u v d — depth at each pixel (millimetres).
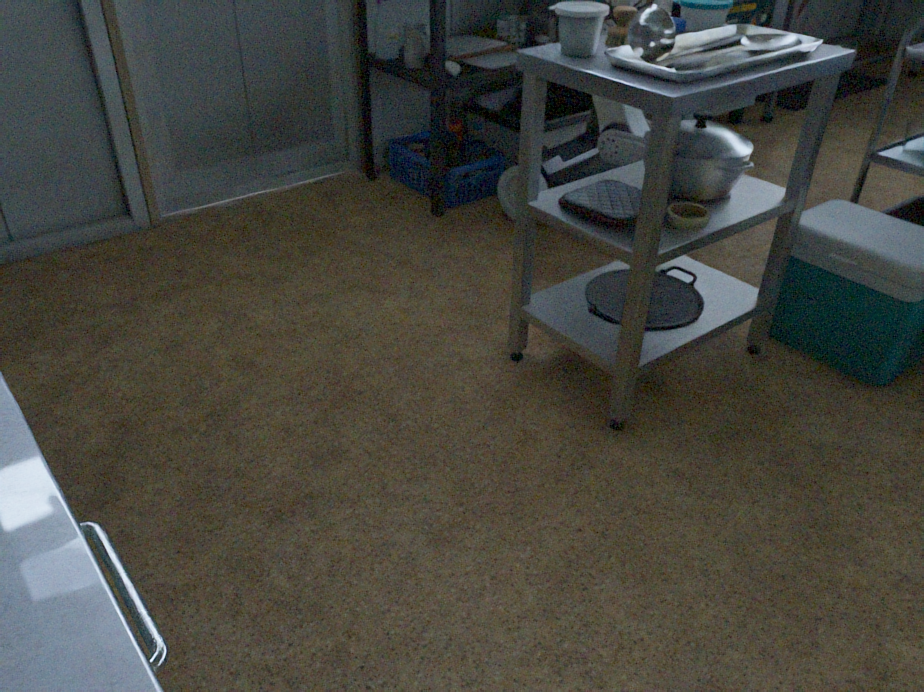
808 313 2072
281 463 1728
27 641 333
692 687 1292
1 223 2475
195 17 2578
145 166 2616
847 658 1344
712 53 1648
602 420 1872
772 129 3732
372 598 1430
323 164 3103
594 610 1415
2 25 2249
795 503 1650
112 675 320
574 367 2055
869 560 1525
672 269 2127
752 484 1696
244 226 2746
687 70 1529
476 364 2059
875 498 1667
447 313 2274
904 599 1449
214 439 1792
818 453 1785
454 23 3179
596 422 1865
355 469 1715
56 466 1710
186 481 1677
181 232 2697
